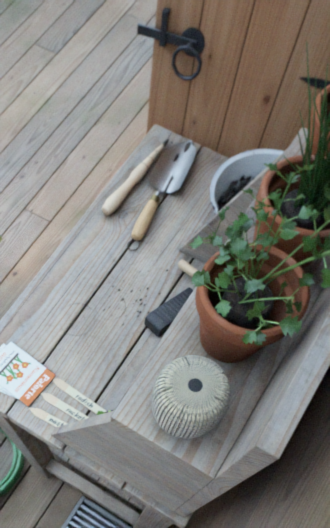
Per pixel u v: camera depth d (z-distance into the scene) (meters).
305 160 0.423
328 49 0.826
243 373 0.504
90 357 0.863
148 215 0.924
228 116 1.014
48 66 2.313
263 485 0.566
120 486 0.792
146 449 0.523
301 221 0.464
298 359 0.382
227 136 1.058
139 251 0.932
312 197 0.447
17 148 2.156
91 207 0.966
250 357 0.509
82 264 0.925
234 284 0.431
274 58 0.875
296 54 0.854
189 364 0.434
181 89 1.005
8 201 2.065
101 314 0.890
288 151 0.595
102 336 0.876
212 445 0.480
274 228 0.454
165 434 0.484
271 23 0.827
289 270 0.394
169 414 0.427
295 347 0.455
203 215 0.956
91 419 0.602
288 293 0.446
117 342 0.872
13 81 2.286
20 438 1.146
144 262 0.924
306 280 0.385
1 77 2.295
